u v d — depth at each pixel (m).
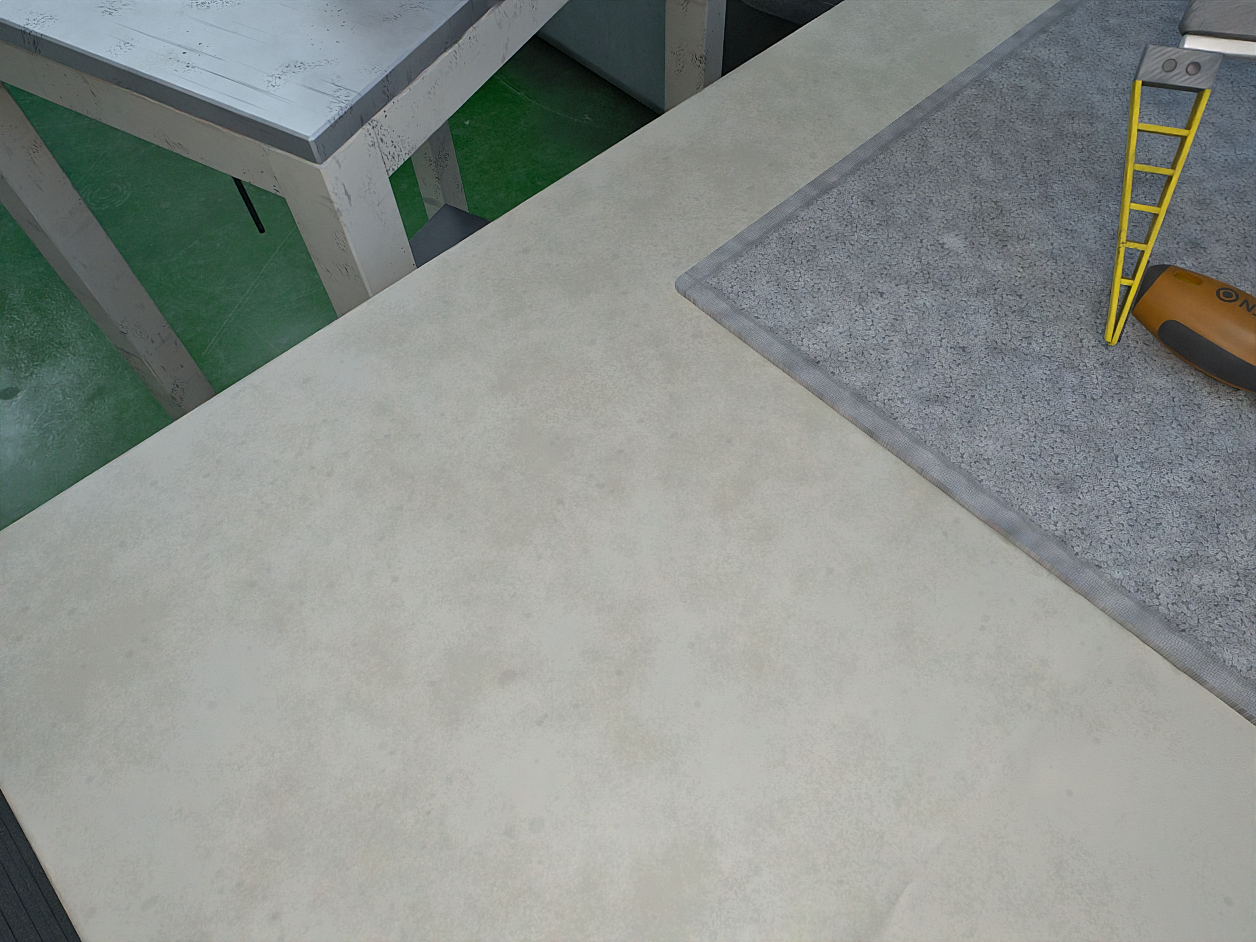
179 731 0.306
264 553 0.342
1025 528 0.333
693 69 0.791
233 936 0.272
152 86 0.446
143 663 0.320
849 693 0.307
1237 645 0.307
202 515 0.351
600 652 0.317
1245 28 0.312
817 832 0.283
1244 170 0.432
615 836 0.284
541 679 0.312
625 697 0.308
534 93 1.694
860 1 0.523
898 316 0.389
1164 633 0.310
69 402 1.335
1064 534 0.331
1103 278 0.398
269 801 0.293
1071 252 0.407
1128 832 0.281
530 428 0.369
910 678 0.309
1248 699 0.297
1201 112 0.326
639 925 0.271
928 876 0.276
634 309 0.402
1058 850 0.278
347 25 0.459
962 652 0.313
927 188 0.432
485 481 0.356
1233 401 0.361
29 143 0.647
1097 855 0.277
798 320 0.390
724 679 0.310
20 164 0.647
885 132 0.454
